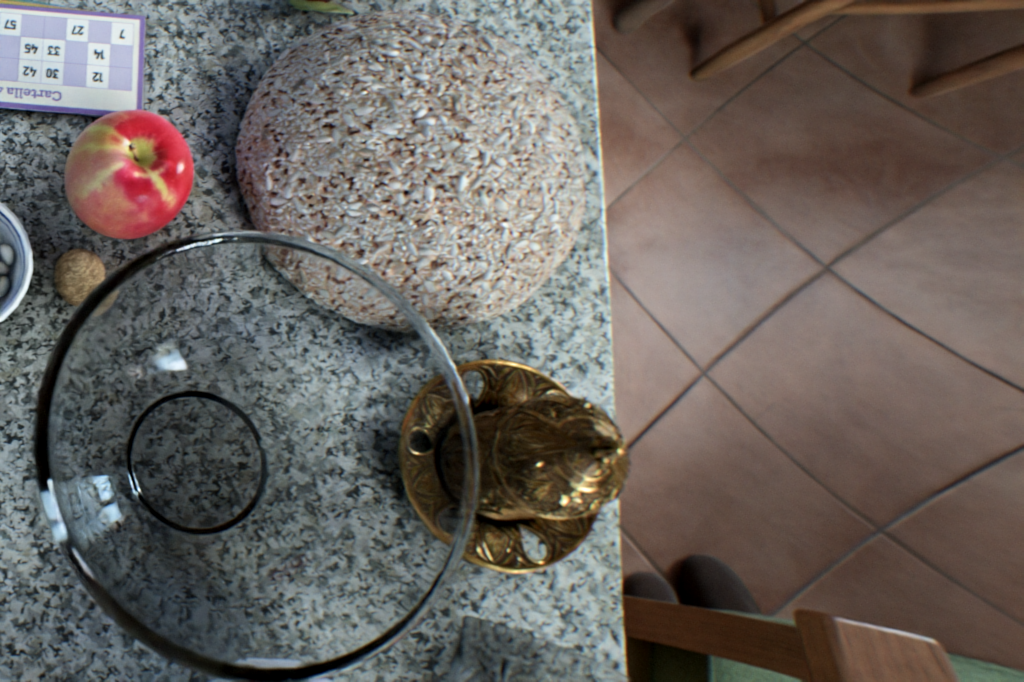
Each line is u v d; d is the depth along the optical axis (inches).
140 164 20.31
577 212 21.36
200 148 23.13
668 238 61.15
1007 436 58.76
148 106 23.35
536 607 20.71
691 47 65.03
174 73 23.62
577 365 22.21
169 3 24.12
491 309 21.06
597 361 22.26
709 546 56.06
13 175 22.69
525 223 20.33
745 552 56.09
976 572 56.61
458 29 21.79
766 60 65.01
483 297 20.68
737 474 57.30
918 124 64.02
